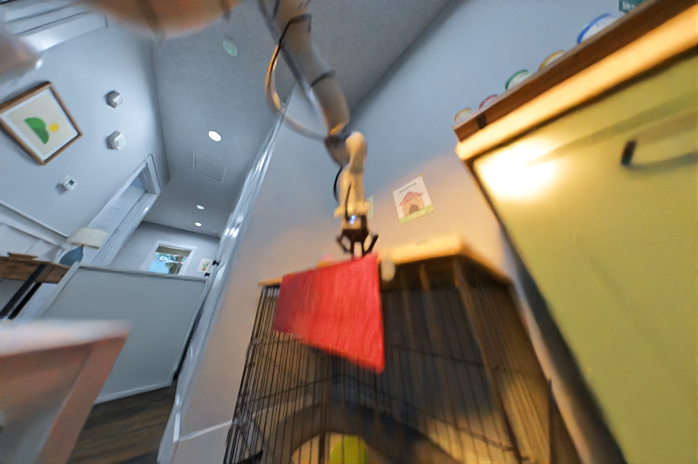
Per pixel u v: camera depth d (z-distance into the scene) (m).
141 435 0.707
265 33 1.611
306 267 1.115
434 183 0.957
